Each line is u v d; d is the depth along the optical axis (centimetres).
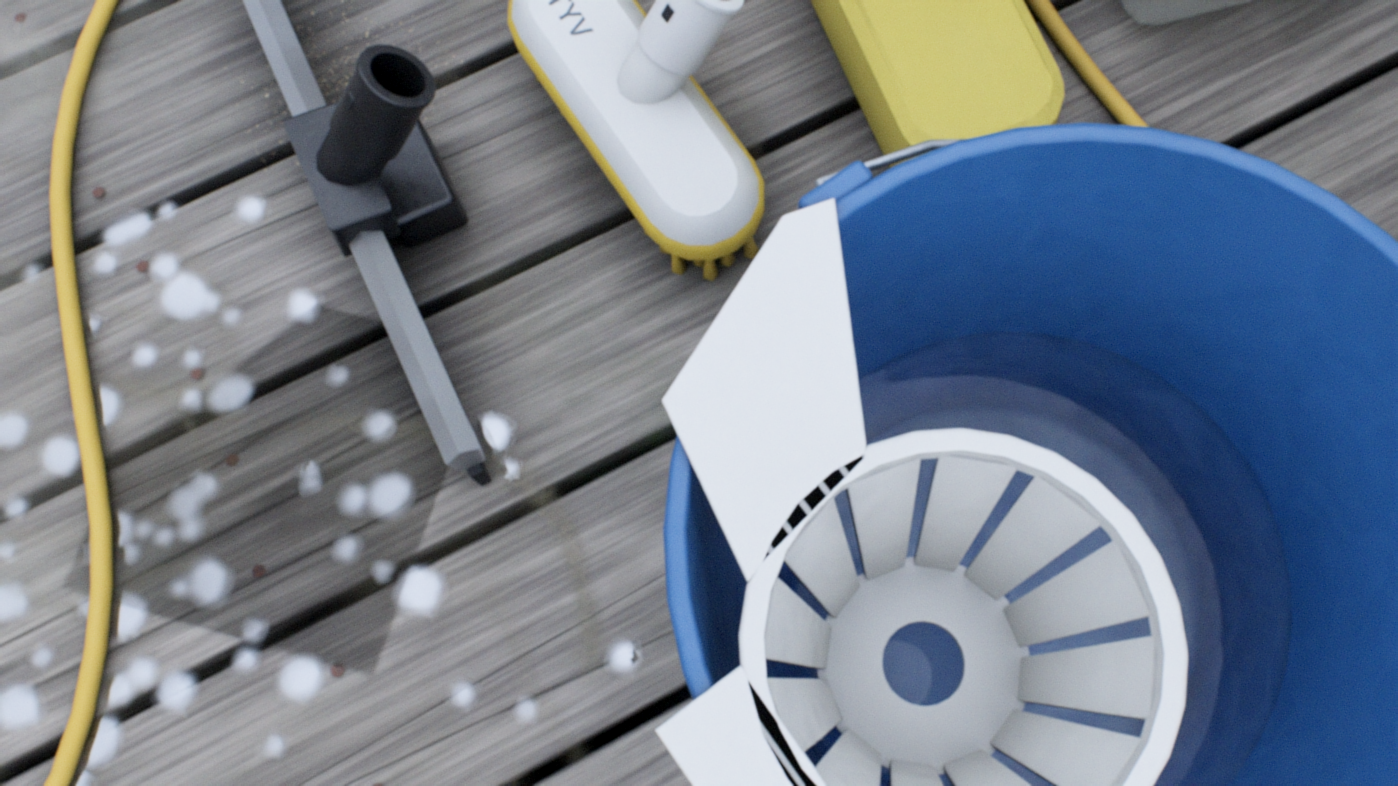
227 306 67.4
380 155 60.9
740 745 36.6
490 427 65.7
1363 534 47.9
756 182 64.2
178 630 62.7
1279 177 42.2
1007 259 49.7
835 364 39.8
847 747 43.4
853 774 40.8
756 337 40.0
